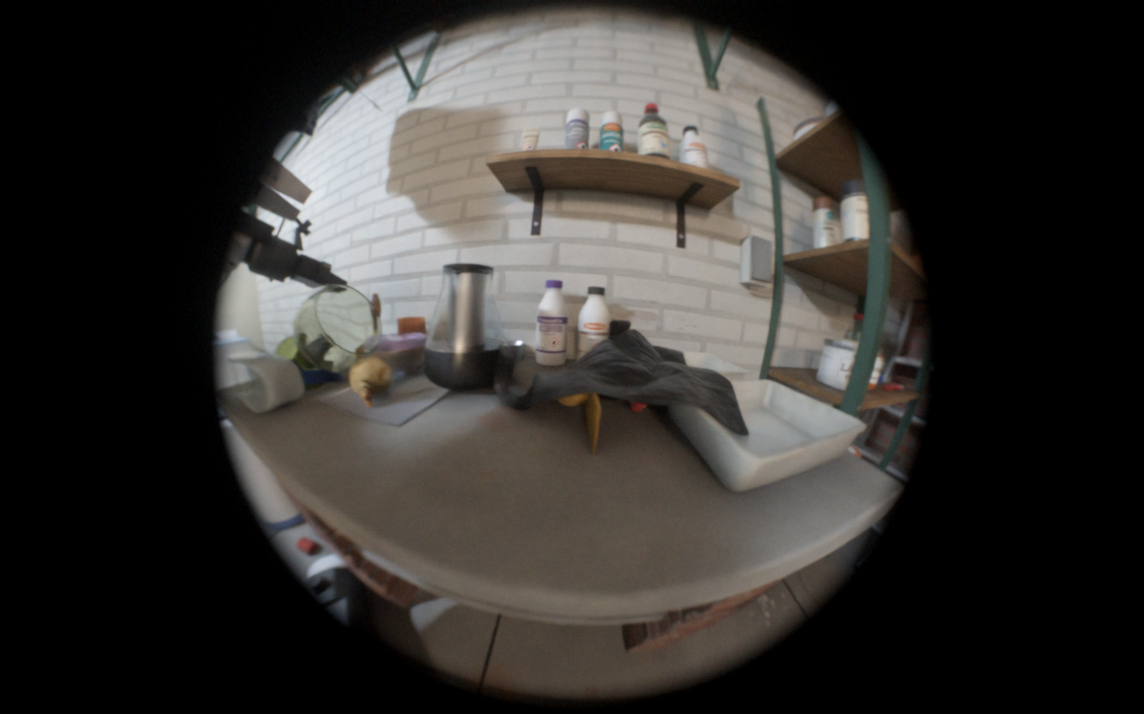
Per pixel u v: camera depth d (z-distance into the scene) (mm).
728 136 337
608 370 243
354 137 352
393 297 488
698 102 315
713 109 316
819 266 321
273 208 93
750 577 53
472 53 284
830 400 250
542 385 236
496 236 445
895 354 371
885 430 427
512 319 487
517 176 352
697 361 433
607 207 419
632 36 255
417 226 441
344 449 111
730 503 101
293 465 72
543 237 443
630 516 104
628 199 411
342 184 399
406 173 402
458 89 328
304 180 379
